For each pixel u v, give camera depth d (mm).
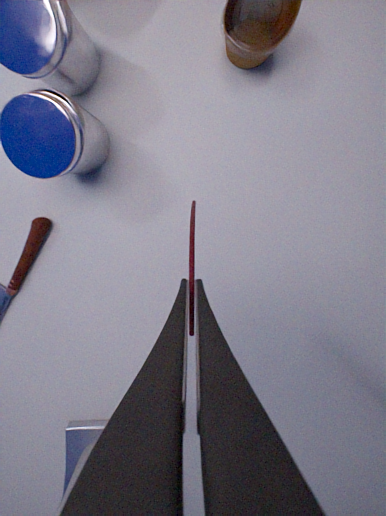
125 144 370
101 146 342
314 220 349
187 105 355
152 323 390
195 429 398
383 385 359
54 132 264
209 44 344
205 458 83
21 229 401
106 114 369
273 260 360
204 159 359
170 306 384
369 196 338
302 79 335
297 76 335
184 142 360
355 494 377
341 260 350
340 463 376
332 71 330
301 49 332
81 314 402
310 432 377
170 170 366
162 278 382
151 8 349
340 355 361
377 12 323
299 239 354
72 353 411
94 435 404
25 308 413
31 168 282
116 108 367
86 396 415
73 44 288
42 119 260
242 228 361
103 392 411
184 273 377
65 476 413
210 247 369
